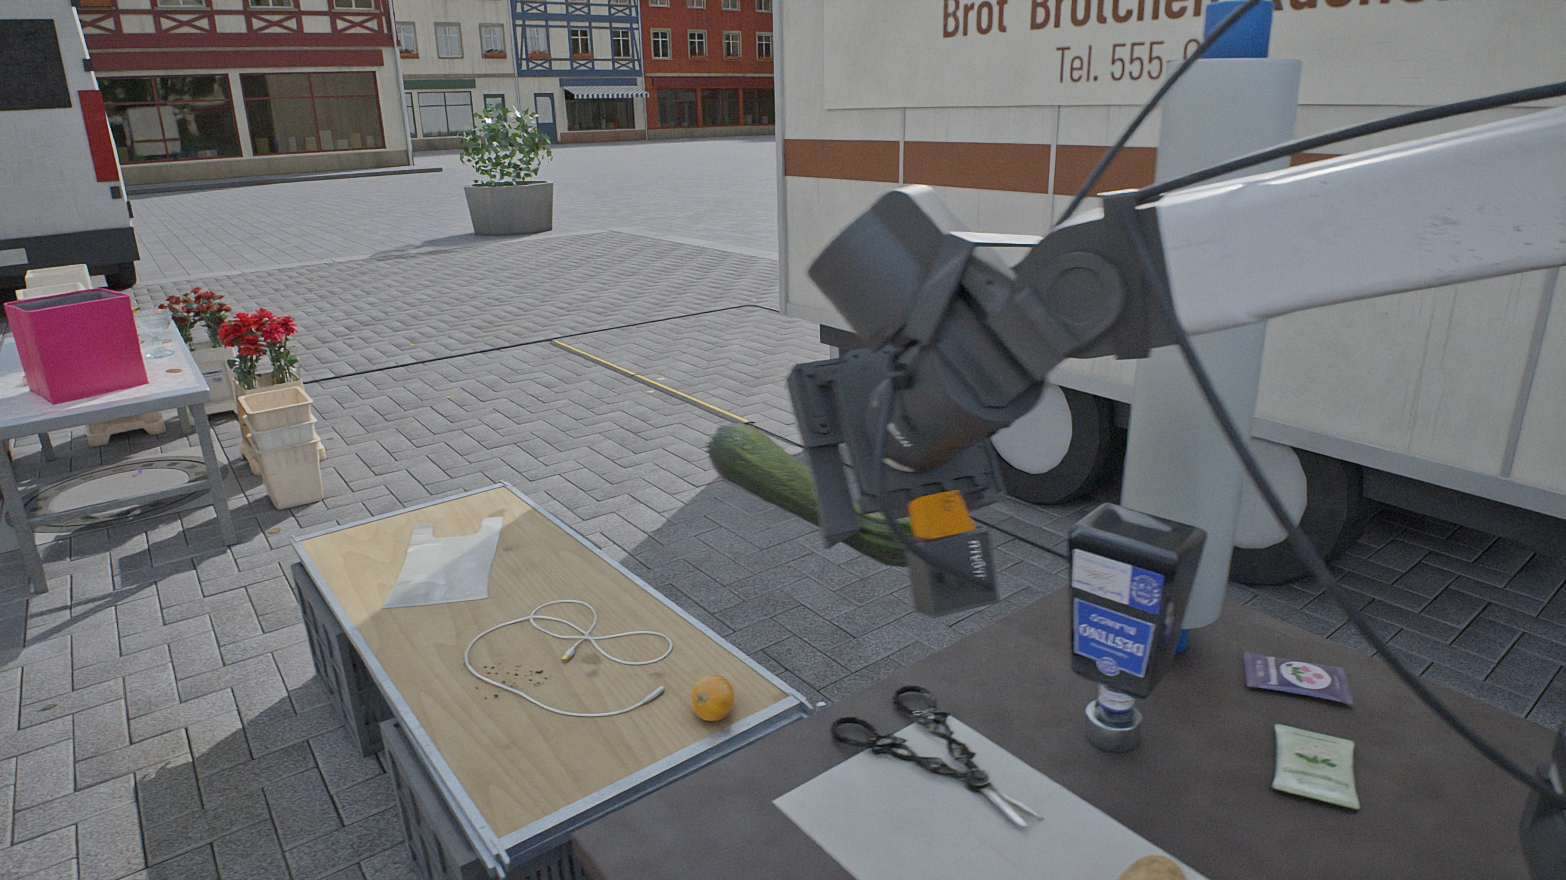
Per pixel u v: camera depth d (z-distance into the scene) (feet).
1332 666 2.499
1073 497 9.537
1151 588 1.999
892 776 2.162
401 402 14.135
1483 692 6.562
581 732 4.735
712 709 4.698
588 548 6.755
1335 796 2.018
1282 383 7.305
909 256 1.386
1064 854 1.914
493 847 3.965
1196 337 2.237
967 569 1.573
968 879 1.859
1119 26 7.694
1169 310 1.126
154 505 10.446
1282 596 8.006
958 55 9.132
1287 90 2.043
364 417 13.458
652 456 11.678
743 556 9.016
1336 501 7.281
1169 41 7.377
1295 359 7.179
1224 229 1.155
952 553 1.601
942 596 1.595
